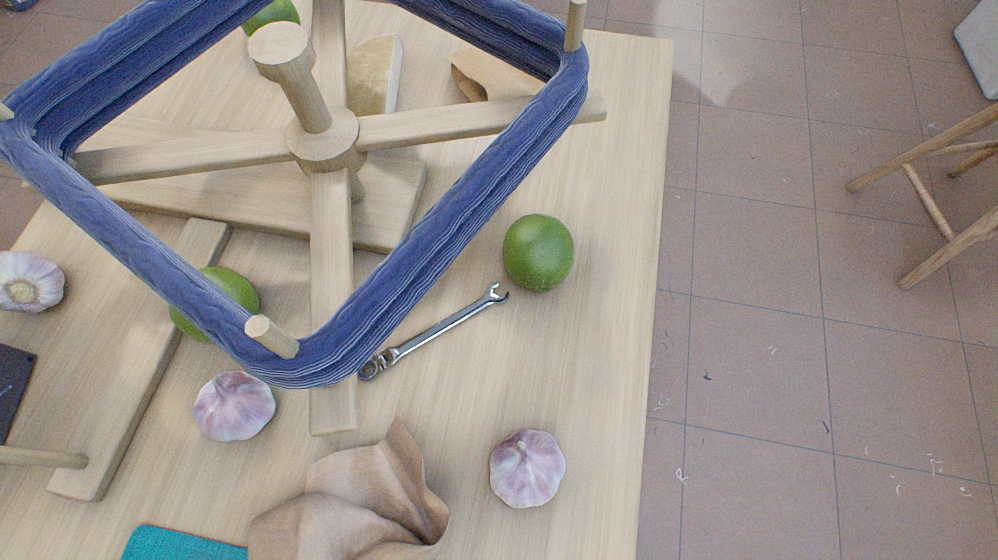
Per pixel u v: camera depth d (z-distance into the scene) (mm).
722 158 1480
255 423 388
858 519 1075
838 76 1611
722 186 1438
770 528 1070
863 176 1377
